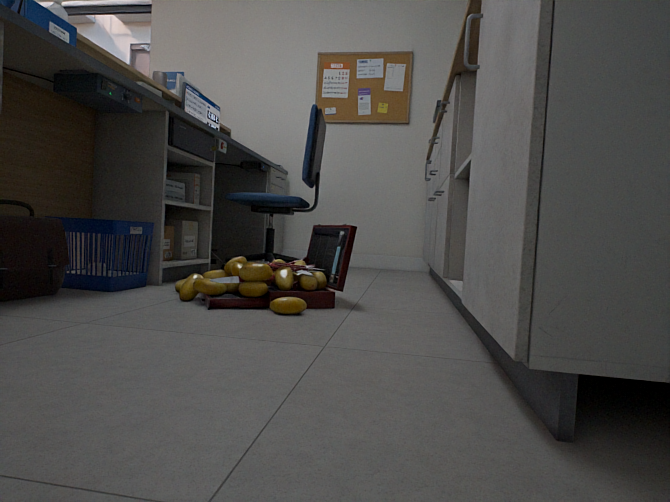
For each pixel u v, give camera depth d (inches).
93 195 73.24
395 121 136.57
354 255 140.07
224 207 125.64
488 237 31.61
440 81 134.84
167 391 26.08
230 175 125.10
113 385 26.56
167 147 71.81
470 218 40.92
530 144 22.25
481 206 35.35
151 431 20.91
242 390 26.93
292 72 142.24
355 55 138.27
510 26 28.57
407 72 135.83
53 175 64.90
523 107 23.94
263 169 118.79
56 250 56.95
